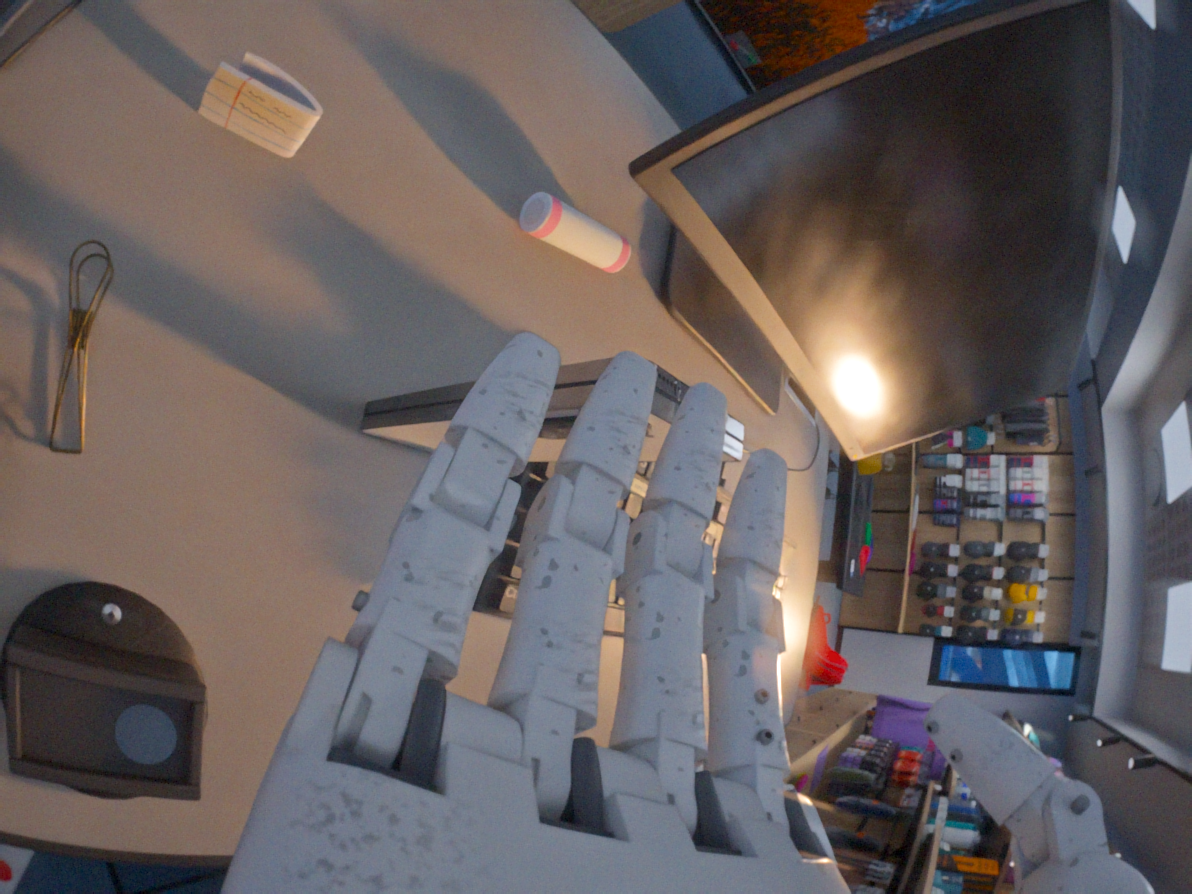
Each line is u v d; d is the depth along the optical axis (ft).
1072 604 11.335
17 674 0.278
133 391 0.482
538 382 0.283
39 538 0.378
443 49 0.816
